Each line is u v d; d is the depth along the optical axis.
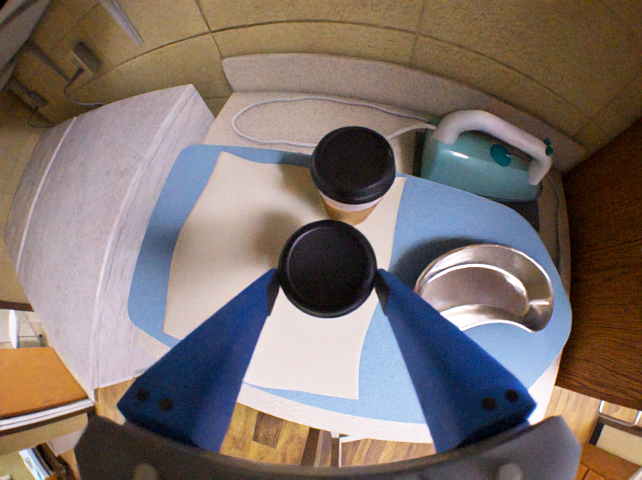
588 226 0.289
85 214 0.292
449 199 0.254
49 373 0.834
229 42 0.321
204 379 0.055
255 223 0.259
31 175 0.399
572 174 0.342
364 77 0.357
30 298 0.261
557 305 0.210
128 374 0.316
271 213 0.261
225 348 0.071
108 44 0.253
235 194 0.270
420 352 0.074
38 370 0.737
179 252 0.258
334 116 0.411
